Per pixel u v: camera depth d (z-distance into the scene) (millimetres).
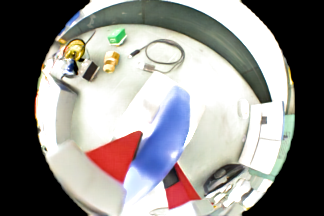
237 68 176
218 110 147
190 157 129
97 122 107
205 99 143
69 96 74
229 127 151
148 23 137
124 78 121
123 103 118
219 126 145
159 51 137
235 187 159
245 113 157
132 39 130
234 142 153
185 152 128
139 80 126
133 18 113
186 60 144
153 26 143
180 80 138
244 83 185
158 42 139
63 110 61
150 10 88
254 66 113
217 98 149
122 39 112
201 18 85
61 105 54
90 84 108
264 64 56
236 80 173
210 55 161
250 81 178
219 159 141
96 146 101
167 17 109
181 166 125
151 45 135
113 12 68
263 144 81
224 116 150
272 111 73
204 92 144
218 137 143
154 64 132
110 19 94
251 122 157
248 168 181
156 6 74
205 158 134
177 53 143
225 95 155
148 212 88
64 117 65
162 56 136
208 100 144
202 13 69
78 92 100
